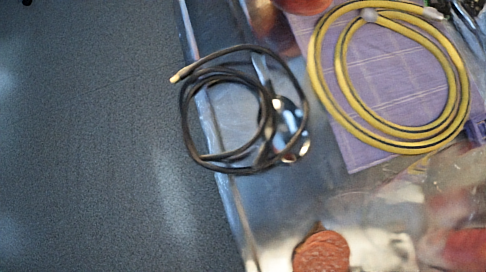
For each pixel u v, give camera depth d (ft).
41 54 4.768
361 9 1.505
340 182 1.267
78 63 4.696
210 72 1.331
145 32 4.838
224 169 1.225
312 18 1.482
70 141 4.328
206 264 3.888
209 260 3.903
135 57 4.708
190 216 4.058
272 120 1.264
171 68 4.648
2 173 4.169
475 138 1.252
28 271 3.759
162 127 4.391
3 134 4.354
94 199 4.097
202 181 4.187
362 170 1.281
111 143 4.323
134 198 4.113
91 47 4.777
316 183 1.266
